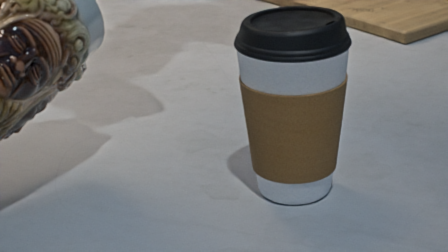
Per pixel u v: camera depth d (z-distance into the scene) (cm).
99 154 63.2
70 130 67.2
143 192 57.9
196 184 58.6
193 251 51.3
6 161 62.8
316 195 55.4
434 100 69.5
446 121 65.9
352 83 73.3
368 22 84.0
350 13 86.3
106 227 54.1
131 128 67.0
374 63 77.3
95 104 71.5
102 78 76.6
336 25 51.4
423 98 69.9
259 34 51.2
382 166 59.8
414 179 58.0
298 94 51.7
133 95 72.9
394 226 52.8
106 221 54.7
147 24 89.6
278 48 50.7
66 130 67.2
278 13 55.0
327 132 53.4
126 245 52.1
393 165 59.9
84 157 62.9
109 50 83.1
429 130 64.6
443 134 63.9
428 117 66.7
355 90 71.9
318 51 50.7
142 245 52.1
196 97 71.9
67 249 51.9
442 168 59.2
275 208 55.4
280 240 52.0
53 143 65.2
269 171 54.6
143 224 54.3
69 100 72.5
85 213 55.7
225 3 95.0
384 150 62.0
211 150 63.1
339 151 62.1
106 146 64.4
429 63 76.8
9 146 65.0
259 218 54.4
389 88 72.1
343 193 56.7
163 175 60.0
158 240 52.5
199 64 78.7
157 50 82.5
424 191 56.5
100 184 59.2
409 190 56.7
